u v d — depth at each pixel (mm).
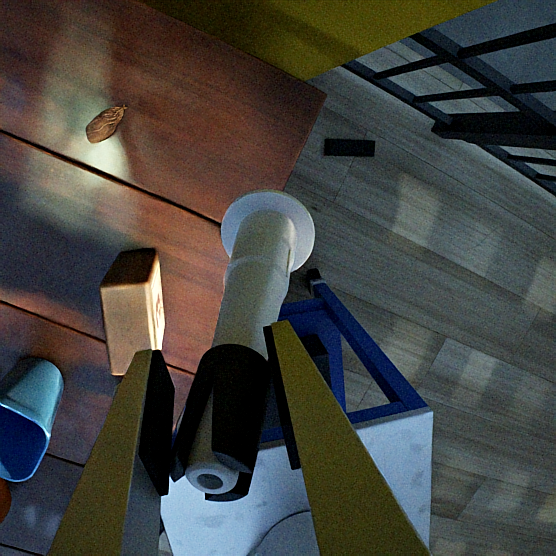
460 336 1381
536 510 1669
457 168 1234
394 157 1200
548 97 1220
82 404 439
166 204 401
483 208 1278
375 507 66
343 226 1230
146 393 99
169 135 386
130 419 91
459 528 1620
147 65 367
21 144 368
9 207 380
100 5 348
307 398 88
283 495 621
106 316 325
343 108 1146
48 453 449
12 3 337
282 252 155
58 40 351
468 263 1317
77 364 428
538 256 1350
